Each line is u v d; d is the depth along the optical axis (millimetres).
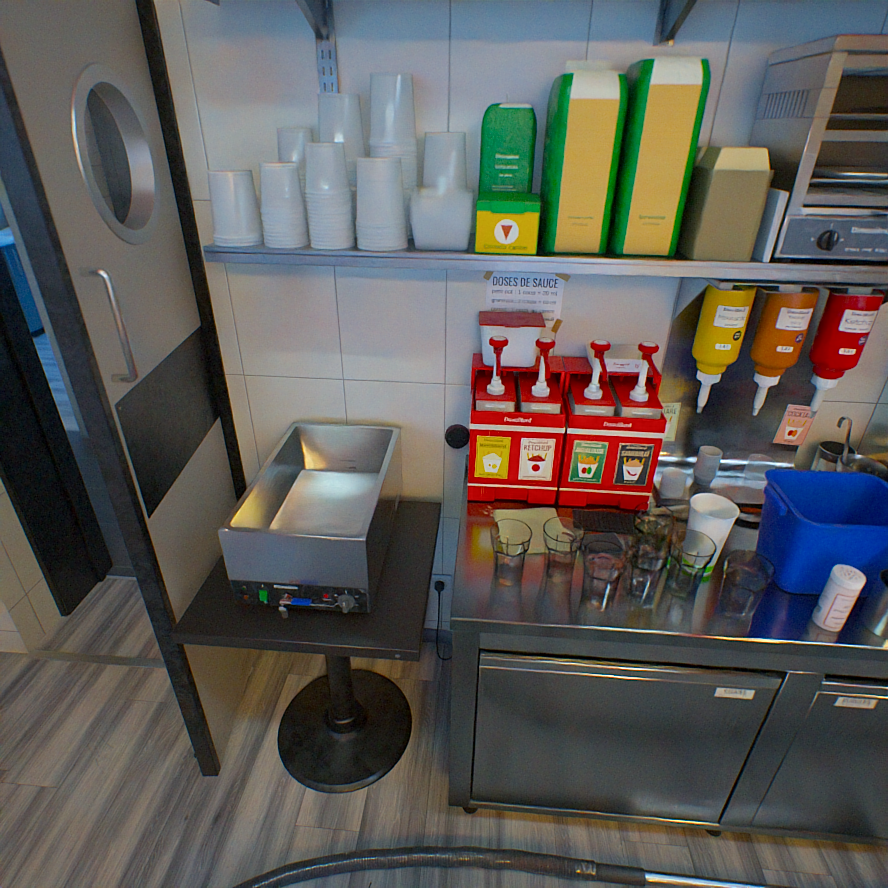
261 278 1601
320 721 1906
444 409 1755
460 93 1345
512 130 1287
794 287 1242
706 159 1186
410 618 1384
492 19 1271
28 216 969
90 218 1114
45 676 2097
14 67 908
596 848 1621
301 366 1723
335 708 1841
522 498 1589
